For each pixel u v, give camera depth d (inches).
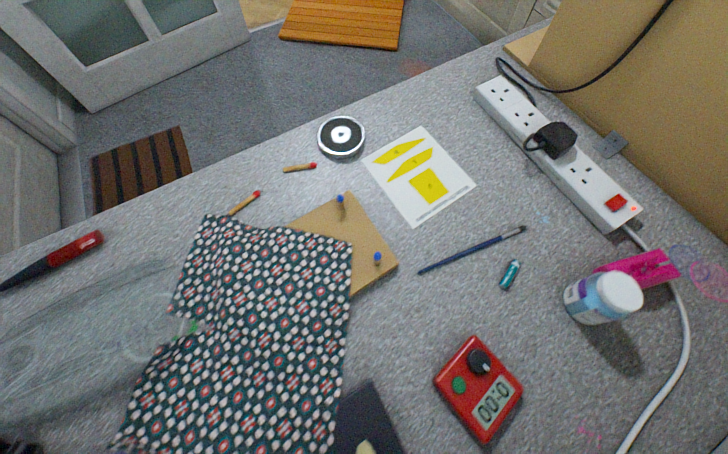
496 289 19.00
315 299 18.01
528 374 16.82
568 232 20.70
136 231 21.18
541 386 16.56
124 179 62.92
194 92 74.84
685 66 18.31
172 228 21.25
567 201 21.81
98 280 19.61
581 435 15.57
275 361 16.77
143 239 20.89
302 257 19.38
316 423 15.52
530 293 18.85
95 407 16.44
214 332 17.90
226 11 74.78
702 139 19.00
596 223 20.62
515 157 23.67
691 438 15.47
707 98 18.04
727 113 17.57
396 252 20.24
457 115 25.77
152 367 16.34
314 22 84.75
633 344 17.46
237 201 22.20
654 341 17.53
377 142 24.55
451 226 21.05
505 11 68.11
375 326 18.10
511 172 23.04
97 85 68.46
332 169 23.40
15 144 56.41
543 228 20.87
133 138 68.33
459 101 26.51
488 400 15.63
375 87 74.77
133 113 71.87
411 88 27.32
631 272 18.07
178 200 22.29
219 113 71.49
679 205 21.54
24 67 62.63
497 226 21.00
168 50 72.62
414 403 16.27
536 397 16.33
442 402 16.27
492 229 20.90
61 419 16.22
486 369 15.90
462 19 84.36
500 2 68.29
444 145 24.32
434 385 16.64
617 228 20.78
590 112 24.46
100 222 21.54
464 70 28.32
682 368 16.71
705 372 16.80
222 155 65.81
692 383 16.57
